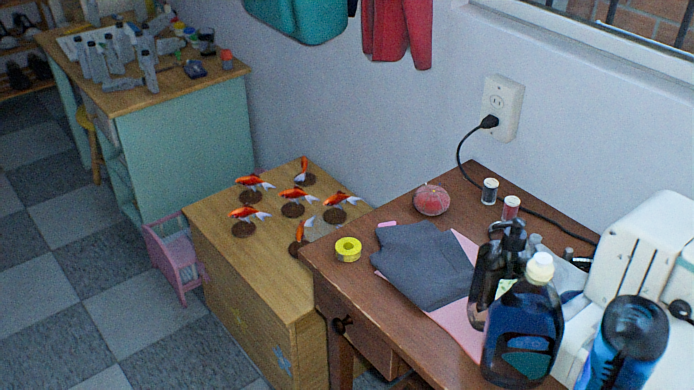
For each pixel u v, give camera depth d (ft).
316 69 5.524
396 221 3.706
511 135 3.878
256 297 4.860
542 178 3.891
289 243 5.098
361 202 5.524
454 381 2.815
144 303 6.404
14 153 8.612
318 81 5.577
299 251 3.508
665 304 2.451
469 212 3.771
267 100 6.546
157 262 6.552
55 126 9.177
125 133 6.013
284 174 5.865
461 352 2.943
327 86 5.488
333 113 5.586
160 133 6.263
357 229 3.650
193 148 6.613
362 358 5.453
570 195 3.764
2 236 7.238
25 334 6.088
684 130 3.031
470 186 3.979
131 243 7.134
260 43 6.173
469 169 4.128
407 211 3.781
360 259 3.448
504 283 2.768
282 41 5.810
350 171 5.748
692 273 2.167
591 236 3.594
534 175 3.935
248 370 5.745
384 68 4.735
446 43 4.100
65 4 8.685
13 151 8.652
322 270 3.382
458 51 4.041
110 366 5.790
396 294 3.239
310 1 4.326
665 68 3.075
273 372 5.298
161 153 6.388
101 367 5.776
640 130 3.220
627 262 2.340
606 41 3.272
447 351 2.948
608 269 2.427
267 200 5.552
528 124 3.809
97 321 6.216
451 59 4.121
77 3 8.714
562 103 3.546
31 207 7.663
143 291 6.538
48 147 8.730
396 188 5.248
